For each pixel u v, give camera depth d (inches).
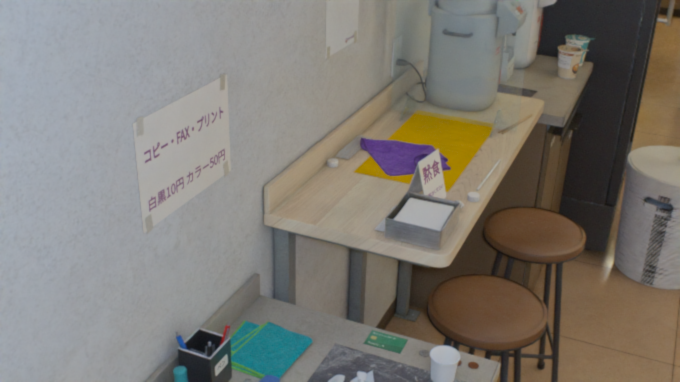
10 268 43.38
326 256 89.13
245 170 66.82
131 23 48.75
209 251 63.94
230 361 62.05
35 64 41.97
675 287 129.62
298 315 70.80
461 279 84.20
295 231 70.86
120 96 49.26
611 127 128.59
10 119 41.13
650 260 128.57
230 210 65.82
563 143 119.94
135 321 56.03
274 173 72.18
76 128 46.08
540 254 89.94
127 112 50.26
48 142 44.15
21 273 44.27
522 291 82.39
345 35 80.83
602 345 115.86
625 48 122.59
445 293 81.70
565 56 114.46
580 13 123.27
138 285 55.46
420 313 122.15
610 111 127.59
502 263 114.09
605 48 123.87
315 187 76.57
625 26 121.25
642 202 125.87
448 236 68.33
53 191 45.36
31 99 42.24
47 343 47.58
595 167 132.48
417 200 71.13
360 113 87.72
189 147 57.87
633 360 112.80
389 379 63.18
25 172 42.96
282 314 70.87
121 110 49.65
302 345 66.07
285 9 67.46
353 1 80.92
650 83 229.32
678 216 122.92
